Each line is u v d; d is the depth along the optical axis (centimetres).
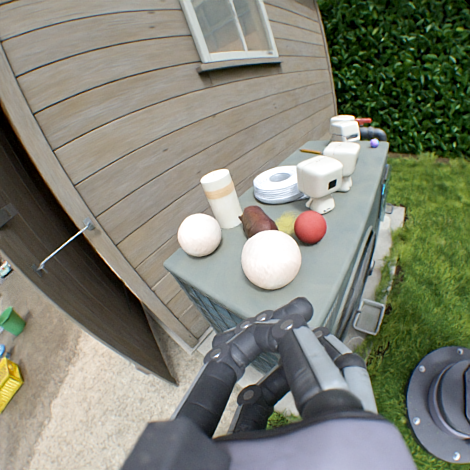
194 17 58.1
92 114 49.3
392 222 129.5
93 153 53.0
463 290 74.3
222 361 9.6
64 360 117.6
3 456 54.8
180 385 90.2
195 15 58.0
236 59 79.2
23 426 75.0
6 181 46.9
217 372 8.9
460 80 112.9
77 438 71.0
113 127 55.1
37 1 24.6
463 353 52.4
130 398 88.6
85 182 53.4
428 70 134.4
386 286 94.2
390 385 60.1
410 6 98.2
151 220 73.5
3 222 37.2
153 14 49.5
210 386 8.0
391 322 76.9
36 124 38.2
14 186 51.5
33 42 29.7
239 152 98.8
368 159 64.0
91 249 106.6
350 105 222.2
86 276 78.7
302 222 38.4
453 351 55.4
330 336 11.7
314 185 41.3
